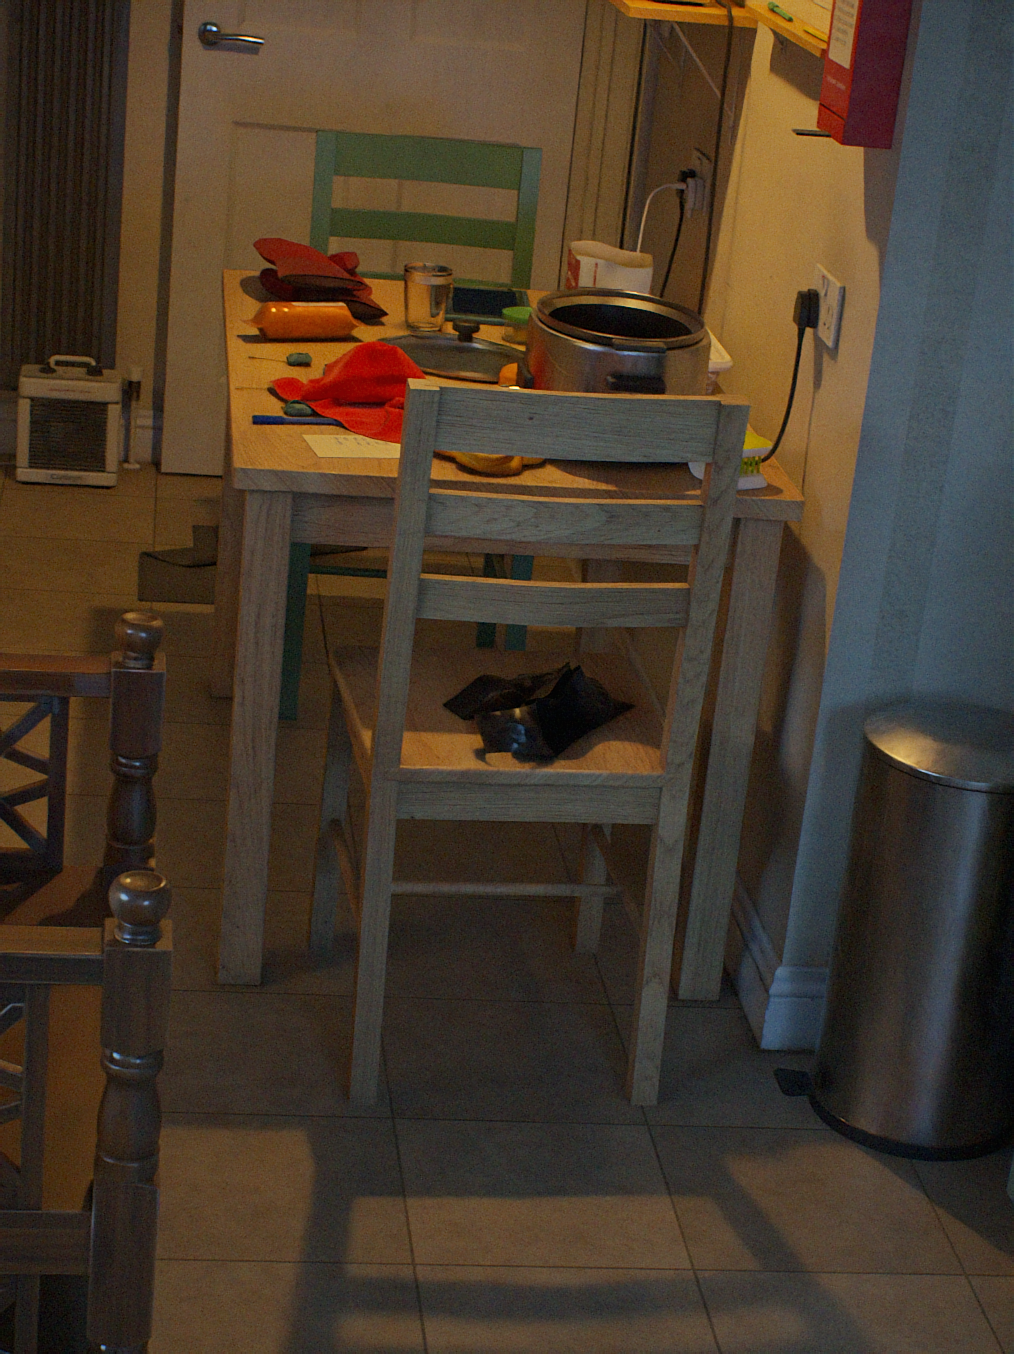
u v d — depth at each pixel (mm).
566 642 5092
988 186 3211
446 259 5783
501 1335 2910
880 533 3360
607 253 4201
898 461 3327
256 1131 3270
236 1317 2895
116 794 2886
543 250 5796
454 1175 3216
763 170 3911
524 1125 3345
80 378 5665
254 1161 3203
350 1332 2889
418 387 3012
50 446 5817
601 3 5658
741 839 3845
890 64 3189
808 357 3588
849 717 3449
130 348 5903
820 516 3483
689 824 4124
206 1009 3557
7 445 5935
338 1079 3411
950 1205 3257
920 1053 3303
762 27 3963
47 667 2824
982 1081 3327
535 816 3296
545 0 5600
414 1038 3534
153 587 5159
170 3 5641
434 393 3013
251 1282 2961
